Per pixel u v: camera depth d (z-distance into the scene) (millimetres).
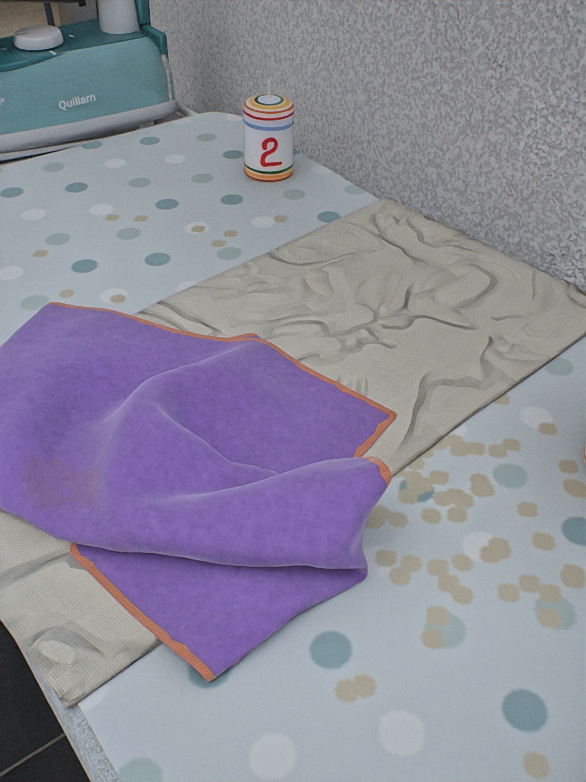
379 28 622
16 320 495
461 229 634
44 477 374
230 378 425
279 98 616
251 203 612
